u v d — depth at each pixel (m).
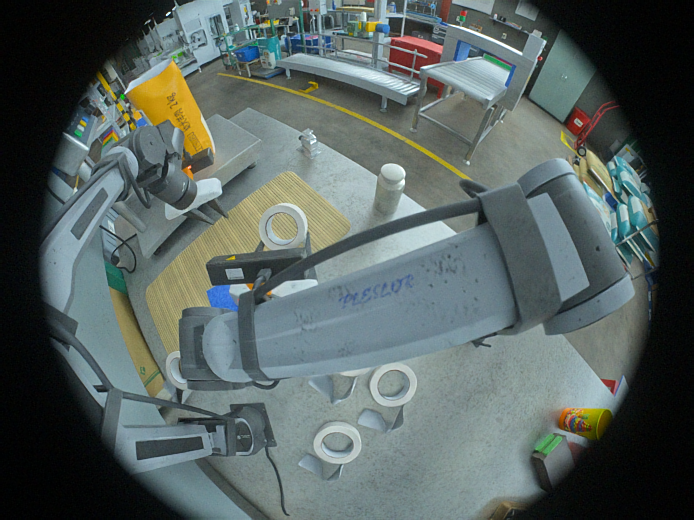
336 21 4.267
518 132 2.200
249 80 2.721
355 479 0.295
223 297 0.426
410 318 0.093
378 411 0.363
